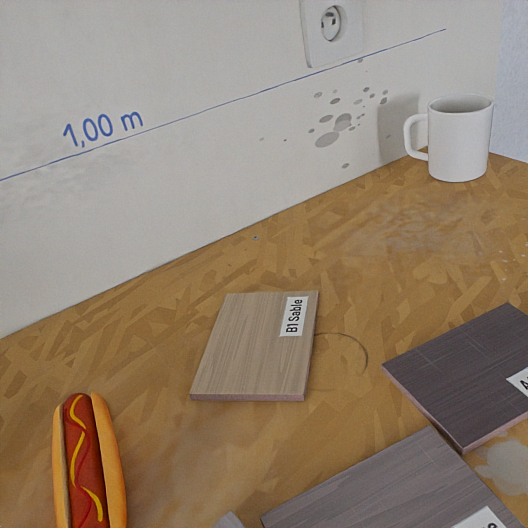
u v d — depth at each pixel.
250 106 0.613
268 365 0.456
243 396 0.435
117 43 0.504
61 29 0.473
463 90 0.803
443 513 0.327
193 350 0.500
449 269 0.544
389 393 0.422
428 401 0.399
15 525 0.375
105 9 0.486
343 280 0.556
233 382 0.445
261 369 0.453
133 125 0.546
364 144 0.738
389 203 0.677
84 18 0.480
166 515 0.364
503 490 0.343
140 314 0.560
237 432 0.413
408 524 0.324
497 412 0.381
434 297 0.511
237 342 0.486
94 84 0.508
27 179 0.512
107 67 0.508
